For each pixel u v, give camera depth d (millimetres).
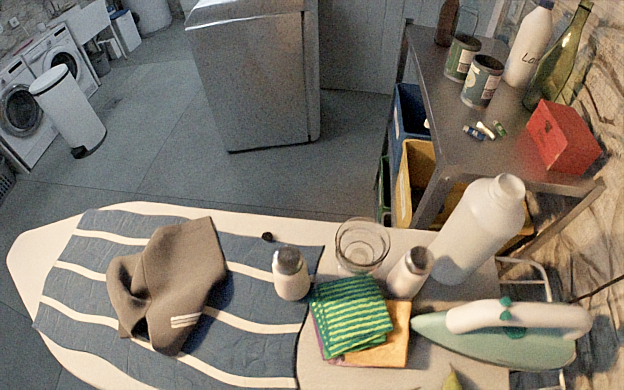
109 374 351
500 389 332
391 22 1714
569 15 498
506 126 553
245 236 501
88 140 1891
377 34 1807
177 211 537
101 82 2670
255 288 446
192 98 2280
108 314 410
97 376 346
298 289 399
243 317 418
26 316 1157
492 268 450
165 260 459
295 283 380
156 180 1742
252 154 1845
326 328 387
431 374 358
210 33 1174
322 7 1709
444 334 352
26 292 420
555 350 295
